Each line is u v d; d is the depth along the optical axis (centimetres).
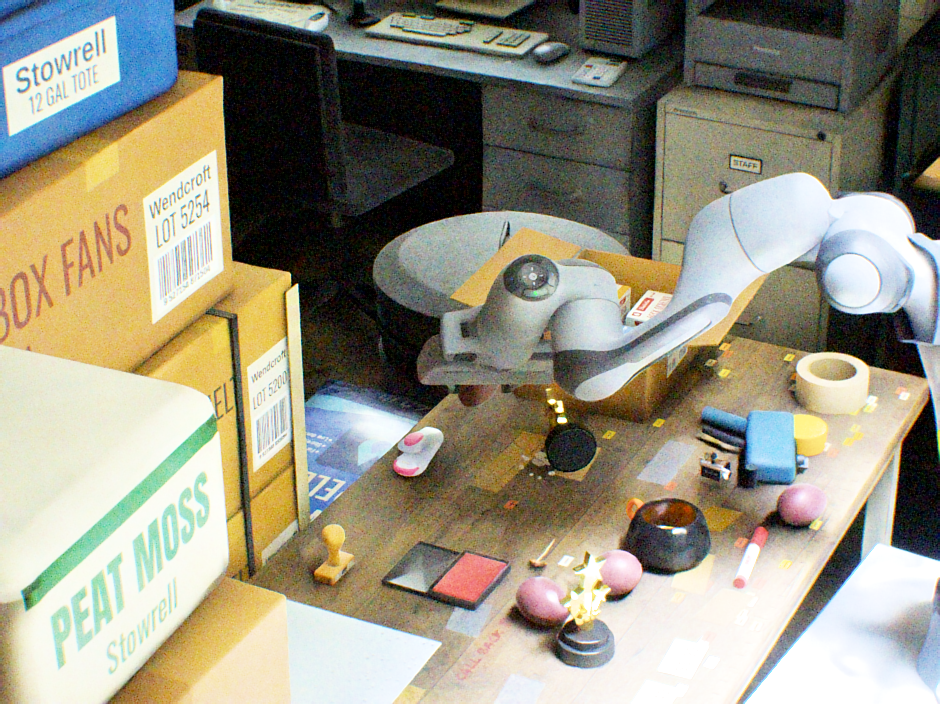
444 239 386.1
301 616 265.1
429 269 375.1
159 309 250.6
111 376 184.9
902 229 247.6
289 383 278.6
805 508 279.8
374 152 522.1
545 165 499.5
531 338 265.9
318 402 358.0
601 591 254.0
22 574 158.6
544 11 537.9
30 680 161.9
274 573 274.3
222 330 260.1
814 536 281.0
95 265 234.8
